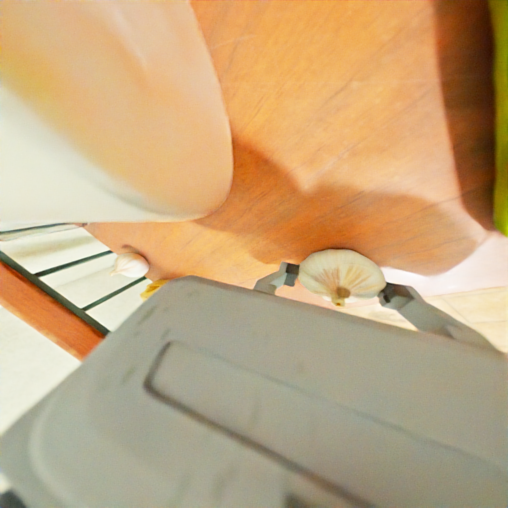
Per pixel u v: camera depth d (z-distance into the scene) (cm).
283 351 5.4
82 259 31.3
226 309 6.9
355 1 6.6
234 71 9.3
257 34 8.1
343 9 6.8
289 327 6.2
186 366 5.1
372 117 8.2
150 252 25.6
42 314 23.1
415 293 9.3
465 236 9.3
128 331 5.9
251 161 11.7
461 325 7.3
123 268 24.2
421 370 5.0
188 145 5.8
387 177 9.2
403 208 9.7
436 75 6.8
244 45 8.6
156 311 6.7
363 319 6.7
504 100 5.5
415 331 6.3
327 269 10.4
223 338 5.8
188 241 20.0
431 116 7.4
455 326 7.3
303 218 12.5
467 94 6.7
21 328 65.9
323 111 8.8
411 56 6.8
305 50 7.8
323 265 10.6
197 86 5.9
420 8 6.1
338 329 6.2
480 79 6.4
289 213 12.8
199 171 6.4
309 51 7.8
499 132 6.0
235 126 10.9
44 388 60.2
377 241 11.3
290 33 7.7
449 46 6.3
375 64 7.2
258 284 9.4
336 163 9.8
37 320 22.5
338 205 11.0
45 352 65.5
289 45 7.9
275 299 7.6
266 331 6.1
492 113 6.8
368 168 9.3
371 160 9.1
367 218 10.8
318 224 12.3
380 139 8.5
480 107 6.8
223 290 8.0
